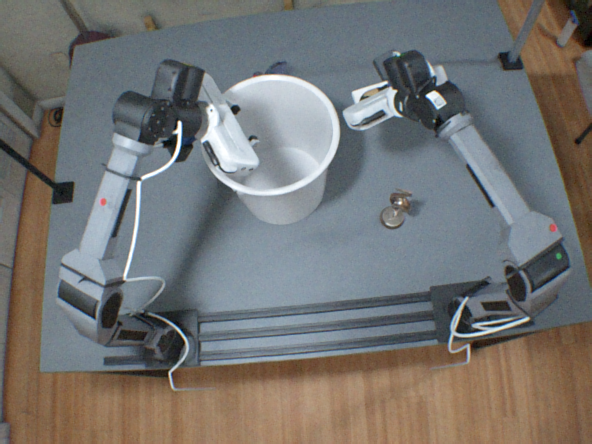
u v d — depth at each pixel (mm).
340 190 1143
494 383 1782
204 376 1910
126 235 1159
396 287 1051
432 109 630
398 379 1831
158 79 624
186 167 1206
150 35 1377
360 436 1772
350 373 1859
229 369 1911
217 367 1918
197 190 1180
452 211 1097
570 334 1807
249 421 1833
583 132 2001
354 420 1795
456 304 883
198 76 646
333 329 1014
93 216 613
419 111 669
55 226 1188
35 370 1981
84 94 1326
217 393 1882
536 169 1111
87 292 622
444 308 994
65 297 639
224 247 1123
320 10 1344
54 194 1207
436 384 1808
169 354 956
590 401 1703
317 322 1042
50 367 1063
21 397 1943
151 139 605
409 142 1169
